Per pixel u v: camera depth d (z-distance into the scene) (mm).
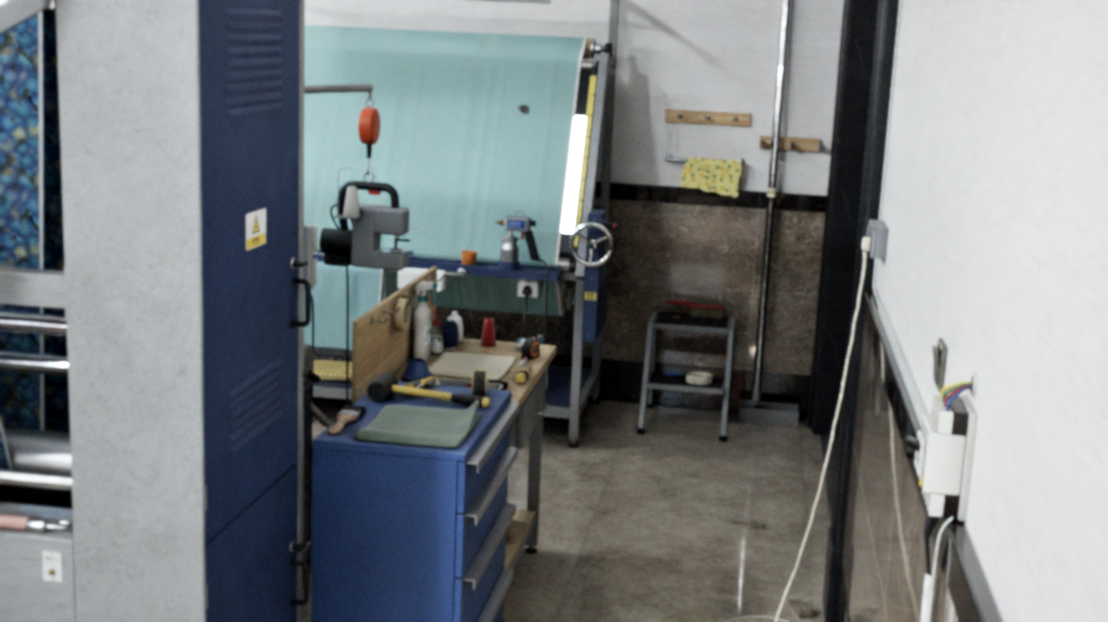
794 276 6431
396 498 3177
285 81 2913
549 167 5885
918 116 3196
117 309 2565
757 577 4615
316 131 6070
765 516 5199
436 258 5842
